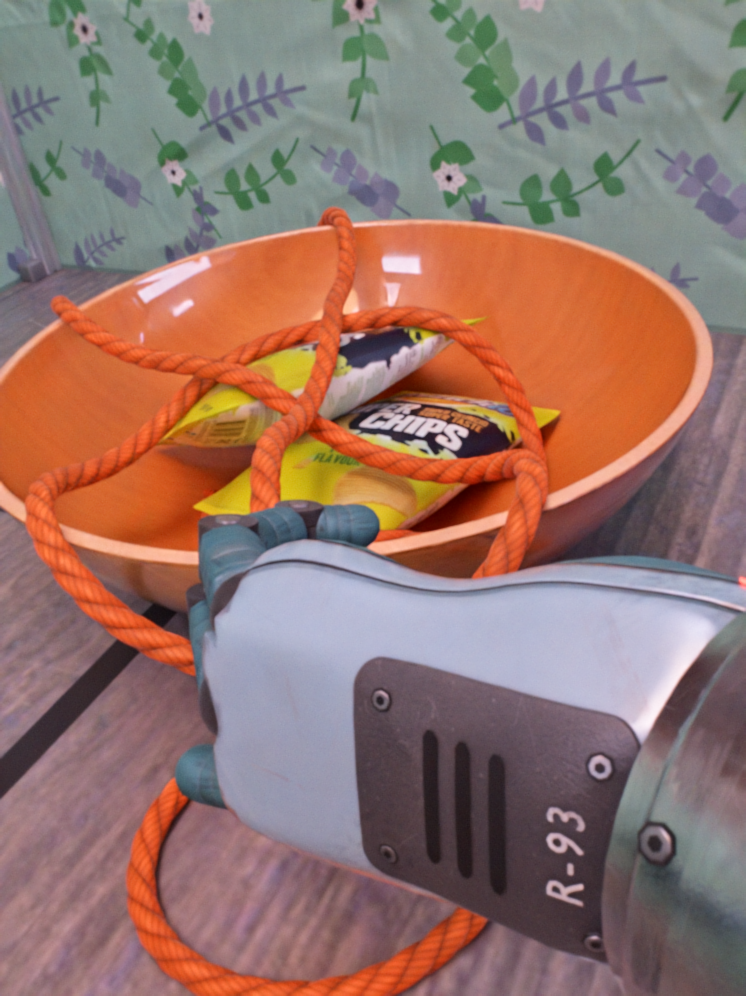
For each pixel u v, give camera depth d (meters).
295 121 0.617
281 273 0.504
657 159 0.515
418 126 0.575
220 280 0.493
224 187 0.683
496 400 0.460
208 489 0.419
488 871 0.104
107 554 0.262
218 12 0.594
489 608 0.108
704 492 0.420
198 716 0.339
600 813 0.092
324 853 0.127
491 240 0.476
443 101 0.557
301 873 0.278
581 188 0.548
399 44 0.548
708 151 0.498
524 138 0.546
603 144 0.525
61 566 0.256
